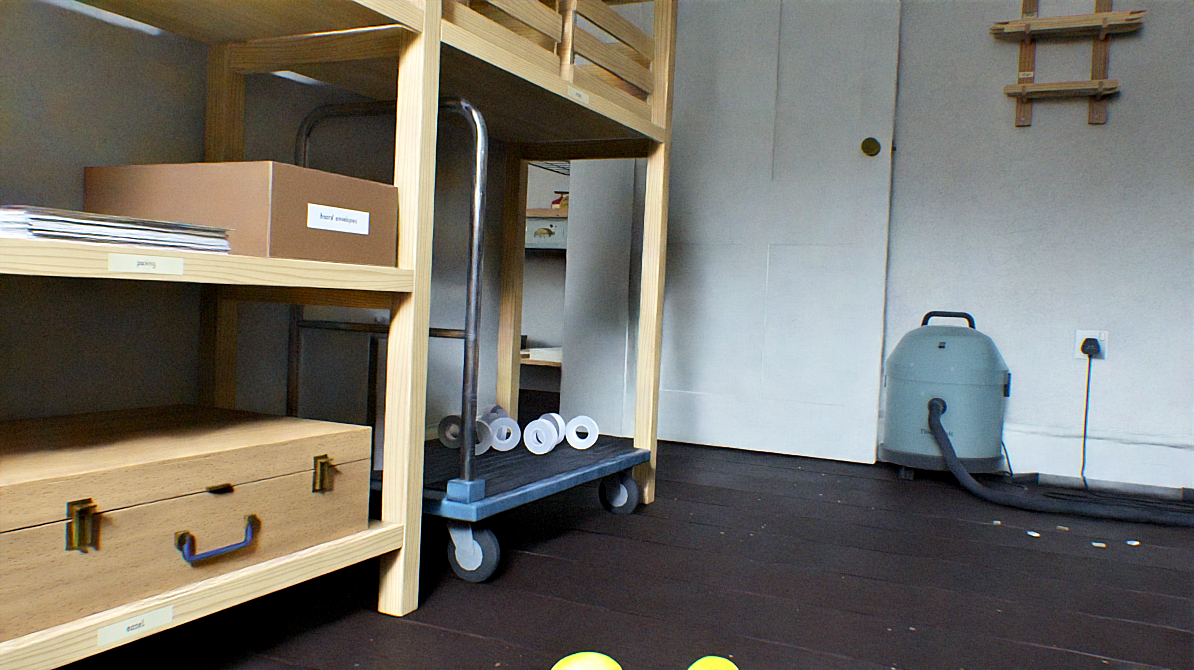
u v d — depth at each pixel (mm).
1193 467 2703
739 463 2918
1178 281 2731
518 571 1668
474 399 1539
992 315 2949
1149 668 1337
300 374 1710
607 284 3395
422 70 1381
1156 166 2752
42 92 1348
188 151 1579
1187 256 2721
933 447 2665
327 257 1257
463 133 2303
